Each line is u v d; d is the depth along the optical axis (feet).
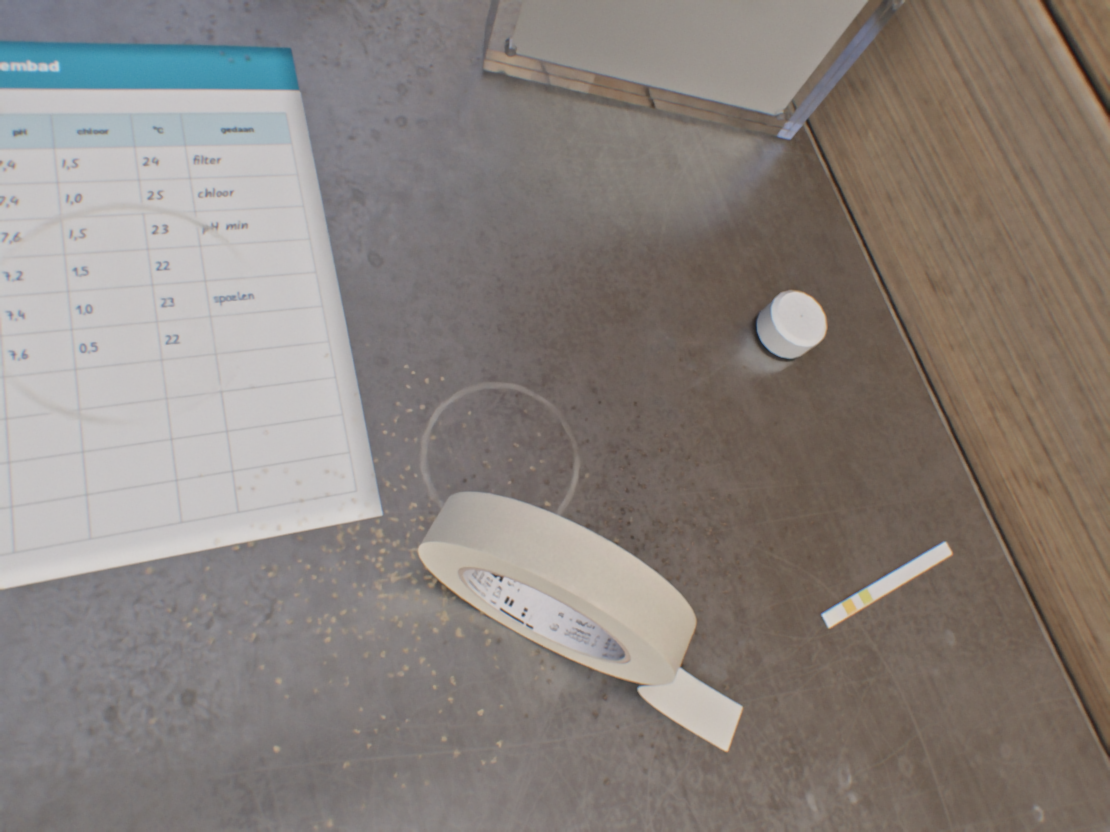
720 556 1.040
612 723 0.927
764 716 0.983
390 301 1.029
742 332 1.174
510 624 0.907
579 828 0.878
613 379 1.084
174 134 1.022
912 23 1.145
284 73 1.099
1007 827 1.025
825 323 1.153
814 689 1.014
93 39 1.036
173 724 0.804
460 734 0.876
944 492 1.179
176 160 1.010
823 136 1.349
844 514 1.116
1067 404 1.053
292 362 0.964
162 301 0.944
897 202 1.236
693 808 0.921
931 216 1.184
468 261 1.083
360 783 0.833
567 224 1.151
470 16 1.231
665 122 1.273
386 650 0.884
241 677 0.835
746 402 1.134
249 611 0.858
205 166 1.019
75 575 0.824
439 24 1.208
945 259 1.177
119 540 0.845
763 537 1.067
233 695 0.827
